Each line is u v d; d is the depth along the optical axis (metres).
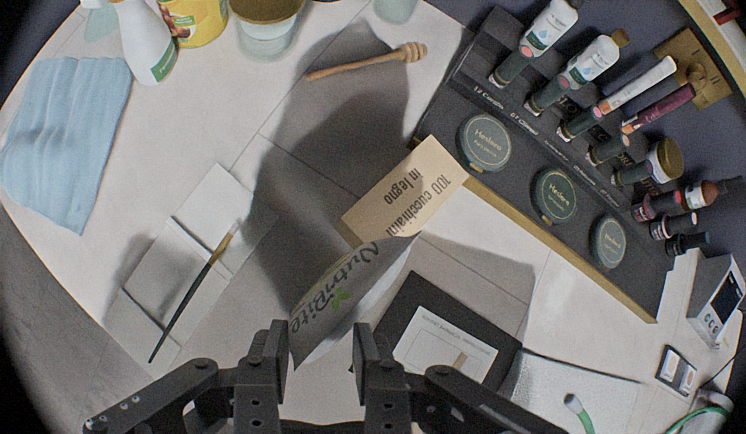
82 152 0.269
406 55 0.376
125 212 0.286
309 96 0.357
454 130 0.366
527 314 0.360
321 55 0.371
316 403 0.292
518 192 0.369
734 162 0.306
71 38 0.298
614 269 0.383
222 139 0.326
